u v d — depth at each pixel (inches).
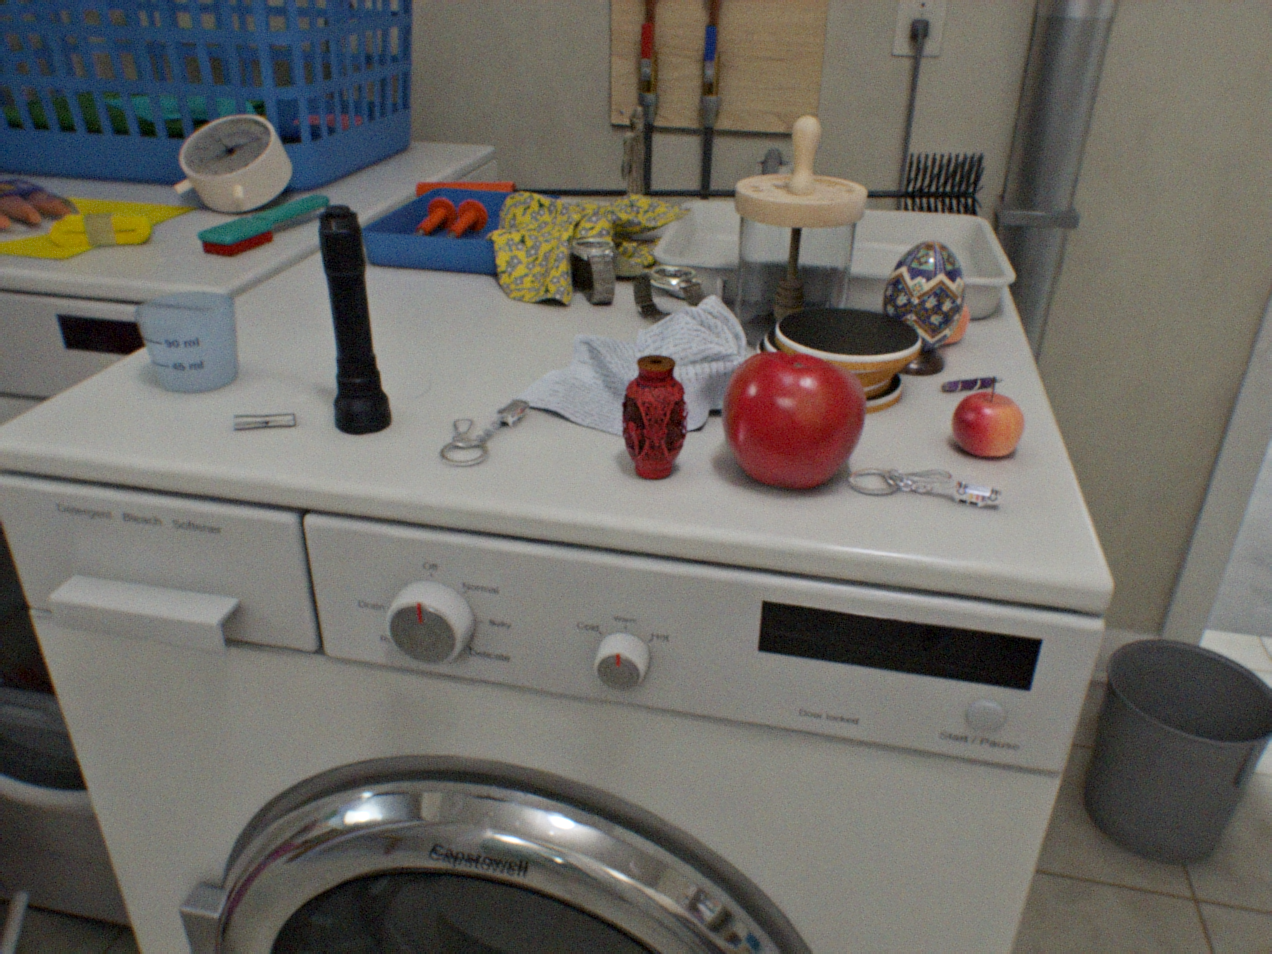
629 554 22.59
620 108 65.48
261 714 27.48
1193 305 64.23
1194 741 56.76
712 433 26.02
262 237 40.64
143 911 33.01
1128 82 59.34
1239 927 57.97
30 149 50.25
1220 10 56.79
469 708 25.71
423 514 23.10
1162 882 60.62
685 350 26.14
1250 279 62.82
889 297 29.13
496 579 23.41
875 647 22.01
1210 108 59.07
